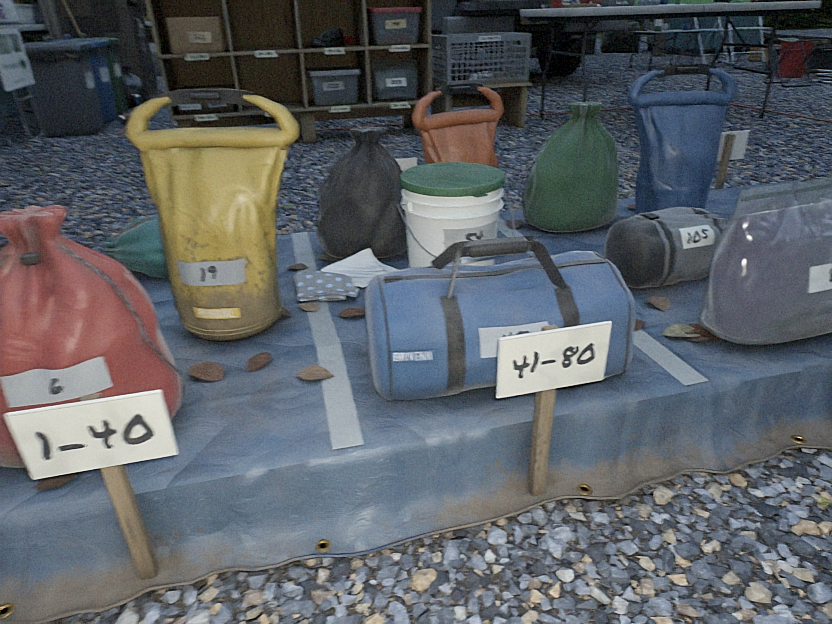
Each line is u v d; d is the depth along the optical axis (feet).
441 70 12.592
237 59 12.349
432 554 2.883
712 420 3.305
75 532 2.618
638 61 28.630
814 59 21.456
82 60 13.449
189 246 3.520
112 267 2.726
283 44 12.434
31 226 2.522
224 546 2.836
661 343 3.667
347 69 12.148
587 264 3.336
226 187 3.476
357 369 3.504
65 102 13.467
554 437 3.124
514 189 8.684
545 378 2.733
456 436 2.955
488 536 2.982
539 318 3.115
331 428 2.995
